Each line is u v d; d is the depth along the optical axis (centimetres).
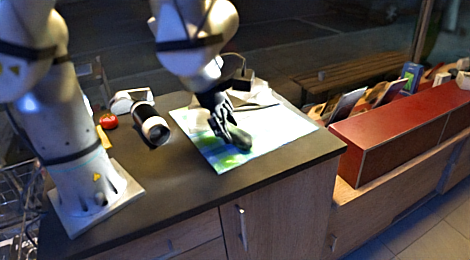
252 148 77.6
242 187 65.5
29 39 34.2
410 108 113.4
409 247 145.8
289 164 72.1
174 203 61.7
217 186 65.9
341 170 104.9
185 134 84.8
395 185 123.0
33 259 83.8
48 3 34.6
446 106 114.5
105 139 82.7
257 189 68.3
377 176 105.4
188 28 44.5
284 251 95.6
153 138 77.0
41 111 44.0
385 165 104.3
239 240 78.7
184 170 70.9
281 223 85.4
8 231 108.8
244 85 65.8
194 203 61.6
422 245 146.2
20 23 32.2
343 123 104.7
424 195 161.2
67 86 47.3
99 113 97.2
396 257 141.4
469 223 155.9
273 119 90.4
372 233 139.4
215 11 53.3
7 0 30.0
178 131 86.2
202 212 62.5
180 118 92.2
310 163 74.0
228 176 68.7
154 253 64.2
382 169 104.7
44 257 49.2
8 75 33.8
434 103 116.8
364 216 122.3
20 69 34.0
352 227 121.6
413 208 155.9
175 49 45.7
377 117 107.8
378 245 148.2
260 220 79.0
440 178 161.9
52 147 47.9
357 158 94.8
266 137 81.9
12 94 35.3
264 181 68.1
